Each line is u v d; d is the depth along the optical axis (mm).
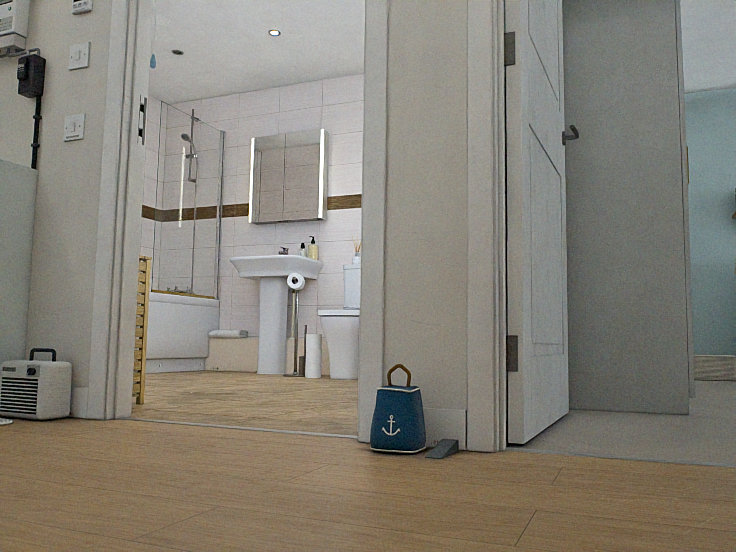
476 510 964
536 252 1797
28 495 1003
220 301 5307
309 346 4386
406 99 1662
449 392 1543
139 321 2431
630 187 2502
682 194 2445
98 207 2043
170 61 4841
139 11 2100
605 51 2589
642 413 2380
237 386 3451
